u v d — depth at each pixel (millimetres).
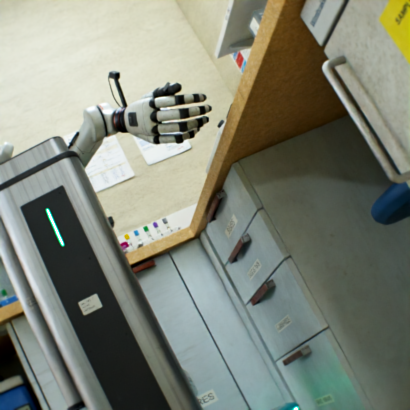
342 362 1607
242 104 1474
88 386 1432
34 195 1561
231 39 2368
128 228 2843
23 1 3196
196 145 3029
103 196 2879
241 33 2361
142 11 3262
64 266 1508
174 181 2950
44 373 2046
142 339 1458
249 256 1920
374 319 1657
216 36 3040
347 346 1622
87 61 3113
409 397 1593
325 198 1761
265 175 1761
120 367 1440
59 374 1583
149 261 2206
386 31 961
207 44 3173
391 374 1610
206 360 2135
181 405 1414
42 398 2033
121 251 1542
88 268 1505
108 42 3168
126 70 3123
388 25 950
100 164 2926
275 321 1933
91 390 1429
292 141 1810
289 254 1696
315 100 1645
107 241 1528
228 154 1696
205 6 3014
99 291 1489
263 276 1878
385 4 935
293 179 1769
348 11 1028
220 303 2210
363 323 1650
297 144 1809
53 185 1566
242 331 2185
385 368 1613
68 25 3175
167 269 2229
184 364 2121
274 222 1717
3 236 1687
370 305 1670
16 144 2911
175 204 2912
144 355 1448
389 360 1622
